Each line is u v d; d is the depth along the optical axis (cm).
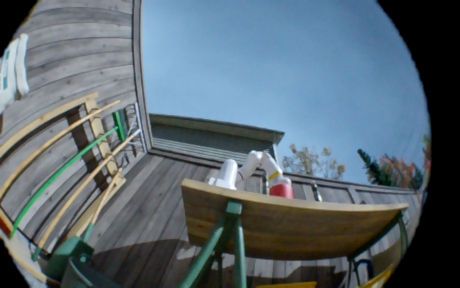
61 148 65.9
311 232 43.6
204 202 48.0
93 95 74.6
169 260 74.2
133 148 149.1
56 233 54.8
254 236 53.6
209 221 54.8
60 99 58.1
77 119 76.0
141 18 96.9
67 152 71.2
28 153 39.7
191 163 162.5
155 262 71.3
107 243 74.9
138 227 92.0
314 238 45.7
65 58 50.7
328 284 44.3
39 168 48.4
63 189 67.9
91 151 94.0
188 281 23.9
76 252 43.4
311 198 116.4
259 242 56.1
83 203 86.6
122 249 74.2
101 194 102.1
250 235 53.8
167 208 110.5
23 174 35.3
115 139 120.1
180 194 124.3
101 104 95.6
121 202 109.3
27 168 38.8
